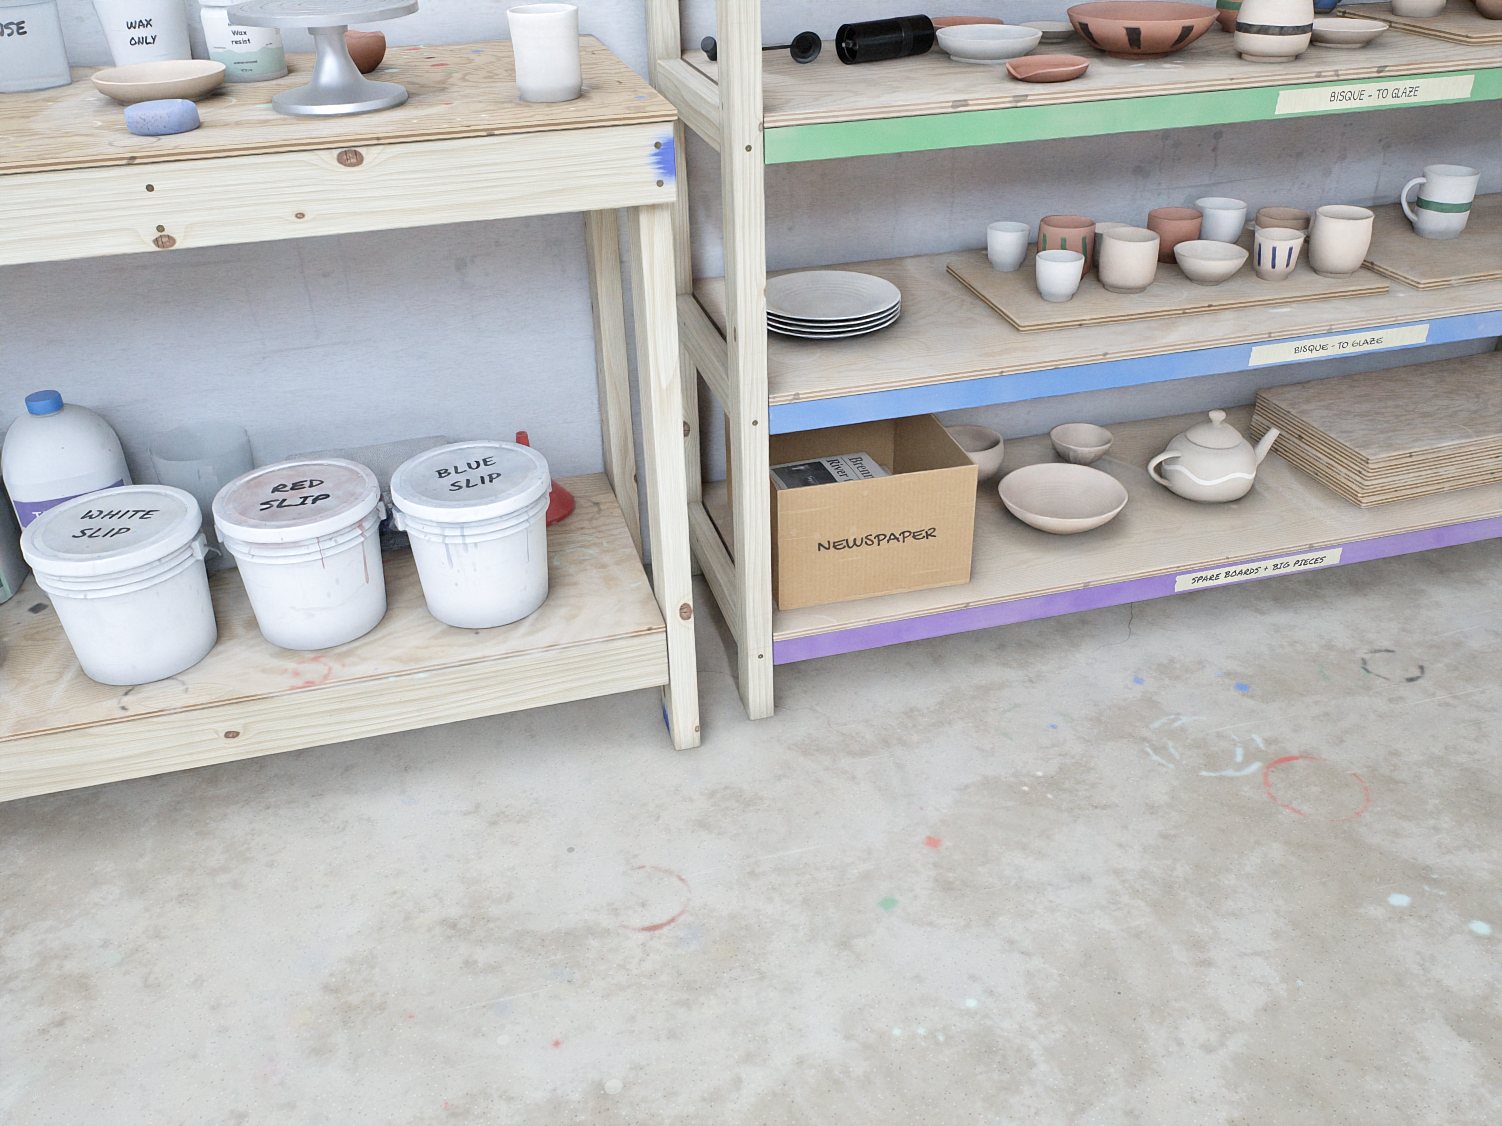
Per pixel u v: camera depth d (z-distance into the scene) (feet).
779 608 6.230
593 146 4.516
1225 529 6.824
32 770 5.265
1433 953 4.932
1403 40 5.981
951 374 5.635
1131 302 6.194
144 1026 4.777
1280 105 5.420
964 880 5.325
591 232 6.164
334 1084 4.538
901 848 5.497
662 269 4.929
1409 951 4.943
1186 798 5.729
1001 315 6.187
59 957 5.079
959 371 5.639
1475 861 5.350
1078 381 5.830
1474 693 6.344
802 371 5.674
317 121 4.473
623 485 6.836
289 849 5.581
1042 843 5.503
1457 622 6.889
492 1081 4.533
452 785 5.925
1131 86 5.203
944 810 5.698
